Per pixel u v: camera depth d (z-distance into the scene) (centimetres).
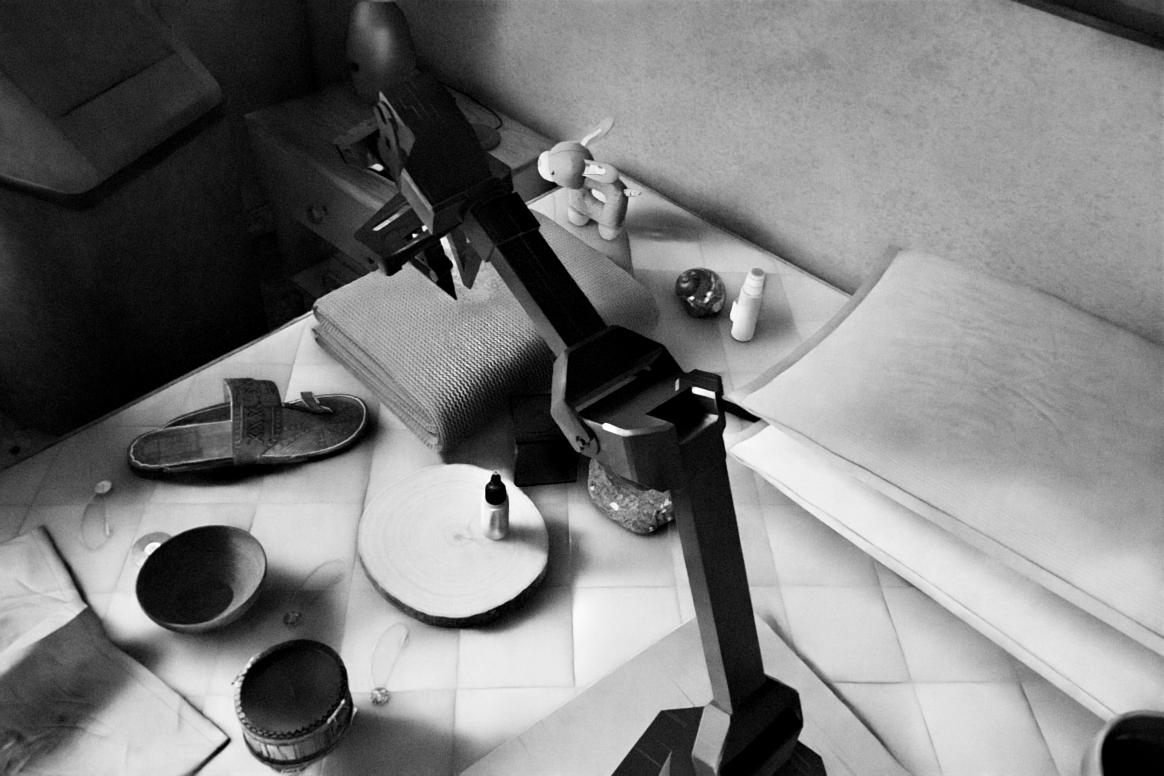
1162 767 88.8
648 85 162.5
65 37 143.9
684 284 141.2
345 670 86.3
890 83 133.6
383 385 119.6
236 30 209.5
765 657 99.7
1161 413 95.7
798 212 154.3
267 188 186.0
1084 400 96.2
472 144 73.6
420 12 193.0
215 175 168.1
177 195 160.2
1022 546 89.9
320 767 88.2
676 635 100.6
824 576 109.1
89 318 158.4
